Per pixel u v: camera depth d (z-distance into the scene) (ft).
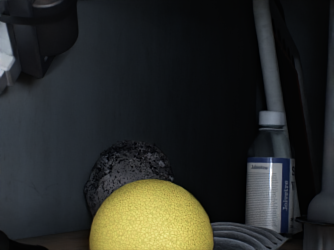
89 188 3.109
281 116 3.342
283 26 5.395
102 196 3.044
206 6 6.546
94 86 3.898
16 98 3.034
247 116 8.931
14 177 3.031
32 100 3.179
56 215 3.453
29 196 3.170
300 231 4.235
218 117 7.182
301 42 9.514
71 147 3.611
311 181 6.287
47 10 1.630
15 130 3.031
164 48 5.224
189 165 6.041
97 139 3.959
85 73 3.770
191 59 6.031
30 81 3.156
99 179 3.080
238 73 8.243
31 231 3.197
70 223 3.619
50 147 3.371
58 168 3.464
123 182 3.016
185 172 5.912
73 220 3.656
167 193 1.442
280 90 4.317
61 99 3.481
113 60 4.181
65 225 3.559
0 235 1.333
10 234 3.007
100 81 3.985
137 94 4.632
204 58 6.510
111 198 1.467
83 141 3.763
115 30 4.204
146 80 4.814
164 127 5.268
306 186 5.718
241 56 8.415
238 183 8.398
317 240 1.530
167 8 5.279
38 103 3.238
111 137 4.176
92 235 1.461
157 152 3.173
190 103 6.029
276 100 4.299
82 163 3.756
